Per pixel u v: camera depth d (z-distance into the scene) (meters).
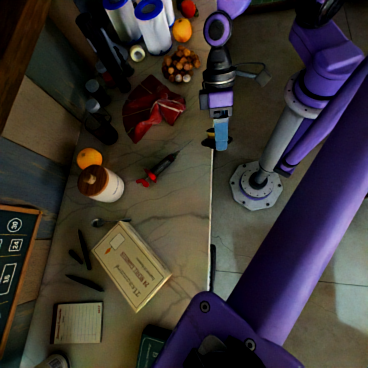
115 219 0.593
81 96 0.722
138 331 0.492
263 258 0.103
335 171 0.104
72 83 0.677
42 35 0.561
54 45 0.602
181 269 0.518
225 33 0.321
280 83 1.656
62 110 0.639
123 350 0.486
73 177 0.665
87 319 0.515
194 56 0.698
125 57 0.781
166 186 0.595
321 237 0.095
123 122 0.694
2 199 0.467
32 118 0.538
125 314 0.509
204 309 0.094
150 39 0.705
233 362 0.084
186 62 0.716
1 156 0.463
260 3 1.867
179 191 0.583
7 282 0.472
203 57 0.722
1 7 0.285
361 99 0.119
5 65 0.250
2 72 0.247
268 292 0.093
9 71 0.255
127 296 0.465
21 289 0.515
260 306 0.092
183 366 0.089
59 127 0.629
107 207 0.609
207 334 0.091
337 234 0.097
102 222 0.595
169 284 0.512
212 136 0.471
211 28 0.319
